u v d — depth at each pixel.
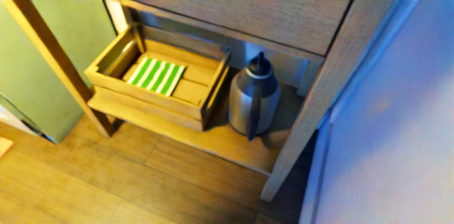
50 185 0.850
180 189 0.863
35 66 0.754
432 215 0.273
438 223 0.261
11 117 0.767
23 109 0.762
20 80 0.725
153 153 0.933
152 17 0.909
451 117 0.296
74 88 0.719
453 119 0.291
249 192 0.869
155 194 0.850
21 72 0.721
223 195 0.859
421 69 0.402
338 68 0.337
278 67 0.870
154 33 0.830
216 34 0.859
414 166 0.334
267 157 0.708
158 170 0.897
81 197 0.833
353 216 0.466
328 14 0.292
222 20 0.354
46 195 0.831
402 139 0.387
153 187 0.863
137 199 0.838
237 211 0.832
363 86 0.675
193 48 0.823
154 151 0.937
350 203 0.499
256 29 0.345
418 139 0.346
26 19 0.536
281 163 0.603
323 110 0.410
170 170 0.899
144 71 0.846
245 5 0.323
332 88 0.367
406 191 0.333
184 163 0.917
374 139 0.489
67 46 0.835
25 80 0.739
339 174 0.625
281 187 0.884
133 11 0.848
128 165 0.902
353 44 0.303
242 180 0.891
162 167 0.904
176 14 0.377
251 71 0.585
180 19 0.381
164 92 0.798
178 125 0.753
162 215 0.814
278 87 0.641
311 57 0.347
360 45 0.300
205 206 0.836
